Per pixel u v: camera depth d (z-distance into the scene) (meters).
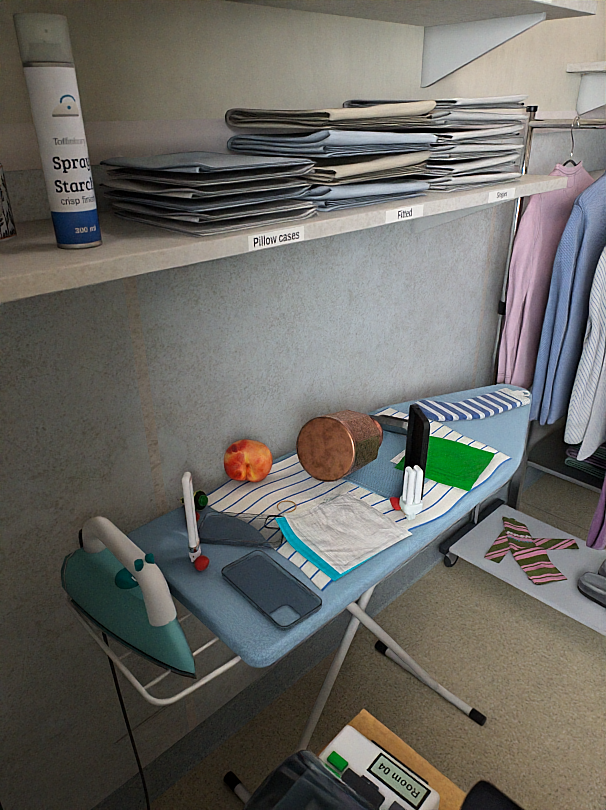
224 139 1.054
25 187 0.868
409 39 1.321
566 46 1.792
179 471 1.243
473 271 1.819
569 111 1.911
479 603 2.072
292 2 1.017
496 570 2.042
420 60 1.367
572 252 1.472
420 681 1.793
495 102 1.112
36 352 0.955
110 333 1.035
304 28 1.120
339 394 1.542
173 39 0.953
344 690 1.769
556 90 1.830
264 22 1.057
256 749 1.609
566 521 2.476
